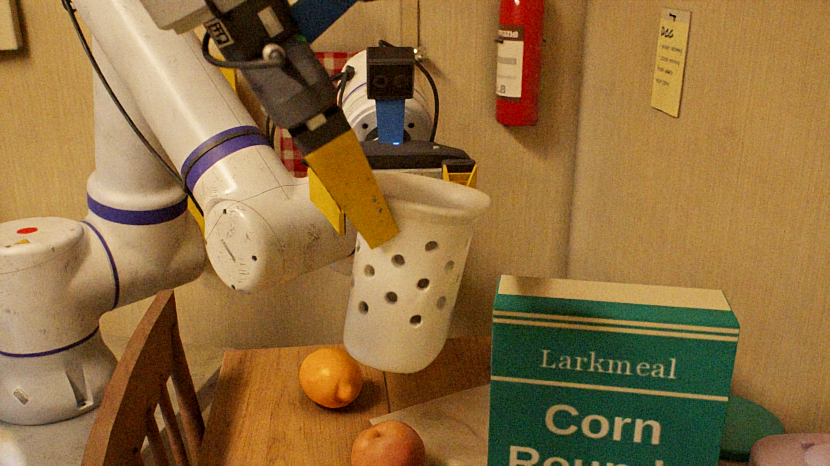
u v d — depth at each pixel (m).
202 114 0.773
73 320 1.158
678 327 0.589
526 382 0.629
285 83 0.390
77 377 1.182
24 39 1.455
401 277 0.469
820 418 0.848
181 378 0.970
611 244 1.471
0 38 1.413
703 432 0.616
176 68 0.787
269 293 1.696
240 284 0.751
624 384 0.614
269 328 1.726
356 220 0.444
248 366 1.082
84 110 1.514
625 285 0.650
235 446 0.903
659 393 0.611
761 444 0.687
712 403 0.606
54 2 1.439
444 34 1.547
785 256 0.902
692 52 1.112
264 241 0.721
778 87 0.902
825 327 0.833
